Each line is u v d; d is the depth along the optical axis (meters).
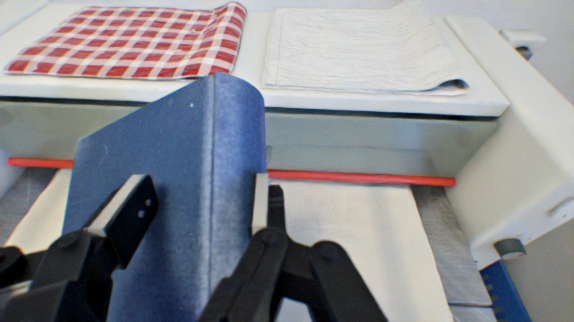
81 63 0.394
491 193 0.388
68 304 0.068
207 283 0.111
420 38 0.420
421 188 0.499
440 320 0.361
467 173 0.440
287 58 0.401
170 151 0.140
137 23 0.477
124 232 0.104
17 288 0.081
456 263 0.411
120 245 0.102
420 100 0.362
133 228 0.111
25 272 0.083
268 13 0.531
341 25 0.482
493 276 0.988
